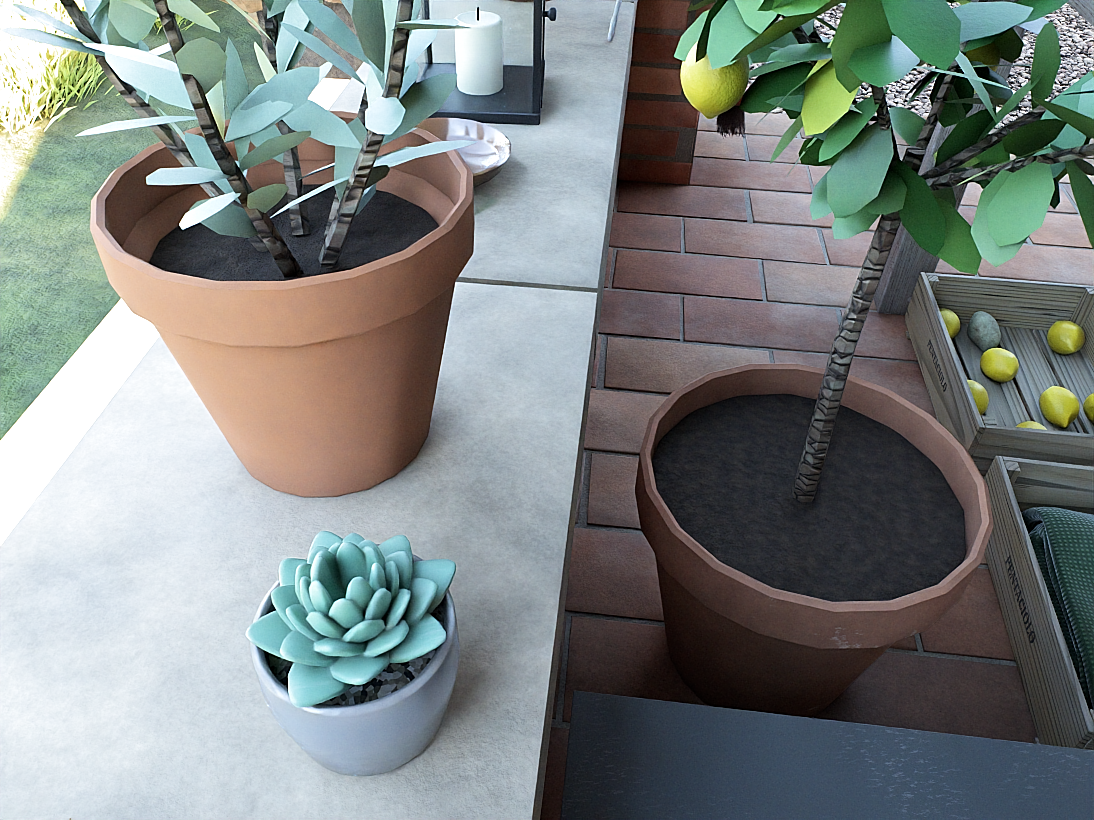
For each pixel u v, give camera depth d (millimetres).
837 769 617
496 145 786
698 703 1003
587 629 1075
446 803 362
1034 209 559
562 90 936
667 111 1848
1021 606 1043
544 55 1013
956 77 686
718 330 1548
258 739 381
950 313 1487
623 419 1364
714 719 646
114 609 430
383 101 348
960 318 1547
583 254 688
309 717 324
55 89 1981
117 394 551
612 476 1272
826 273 1698
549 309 630
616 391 1421
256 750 377
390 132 330
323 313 370
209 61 304
